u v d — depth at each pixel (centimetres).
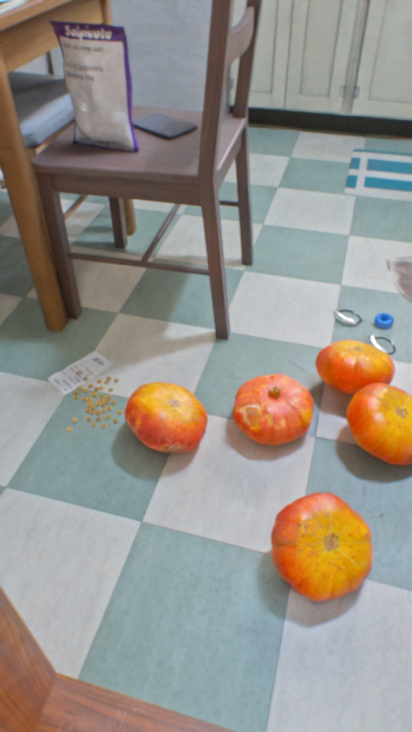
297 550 88.7
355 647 87.9
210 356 139.9
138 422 109.7
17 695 72.1
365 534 91.9
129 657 87.3
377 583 95.6
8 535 103.4
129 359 139.5
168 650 88.0
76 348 142.9
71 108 143.0
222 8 92.4
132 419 110.5
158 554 100.2
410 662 86.2
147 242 182.0
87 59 112.5
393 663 86.1
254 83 241.2
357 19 215.4
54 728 79.8
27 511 107.2
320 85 234.3
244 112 139.0
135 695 83.3
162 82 231.4
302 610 92.4
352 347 126.9
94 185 123.1
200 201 118.5
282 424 112.4
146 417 108.7
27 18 104.5
